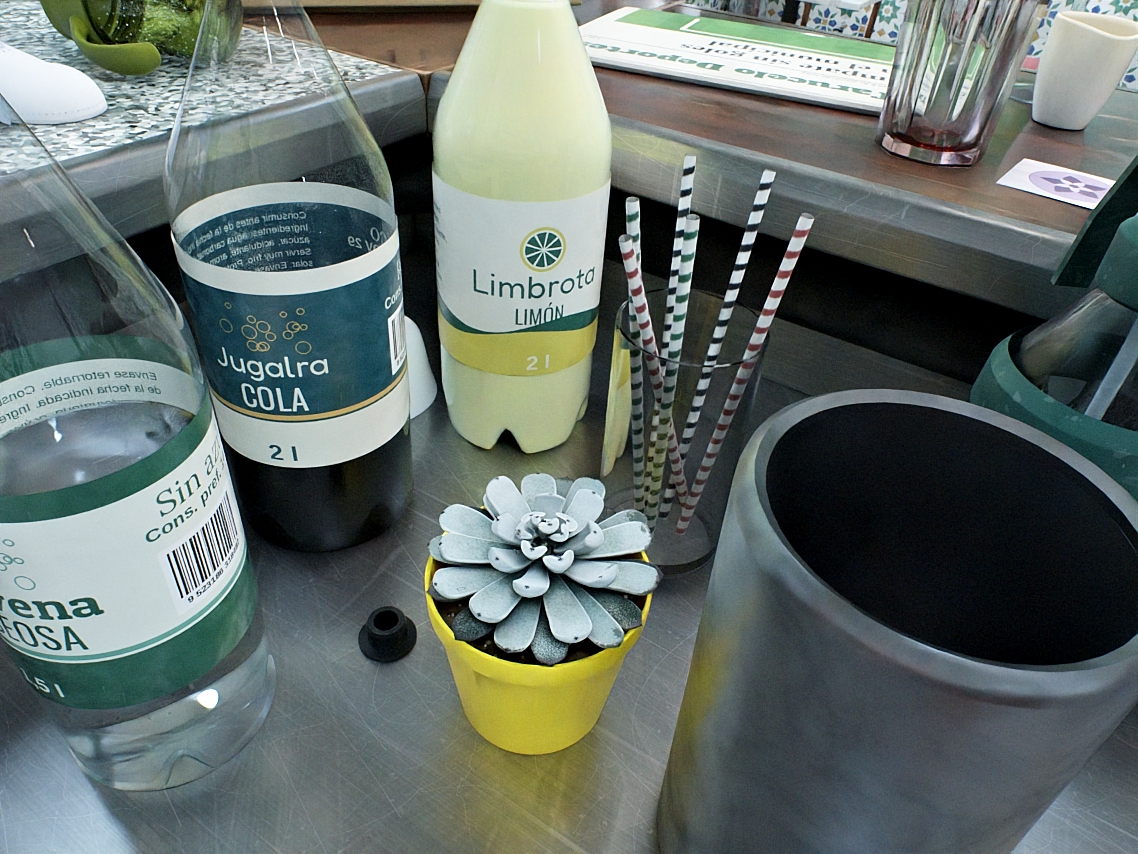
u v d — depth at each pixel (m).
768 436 0.257
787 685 0.225
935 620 0.324
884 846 0.237
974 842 0.233
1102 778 0.393
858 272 0.528
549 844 0.351
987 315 0.495
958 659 0.192
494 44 0.415
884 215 0.455
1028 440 0.268
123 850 0.338
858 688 0.207
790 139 0.519
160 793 0.357
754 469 0.243
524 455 0.557
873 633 0.199
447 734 0.389
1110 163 0.523
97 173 0.416
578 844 0.352
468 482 0.531
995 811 0.222
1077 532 0.261
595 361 0.656
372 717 0.393
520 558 0.340
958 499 0.295
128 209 0.433
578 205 0.452
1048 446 0.265
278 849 0.342
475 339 0.497
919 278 0.460
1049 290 0.426
